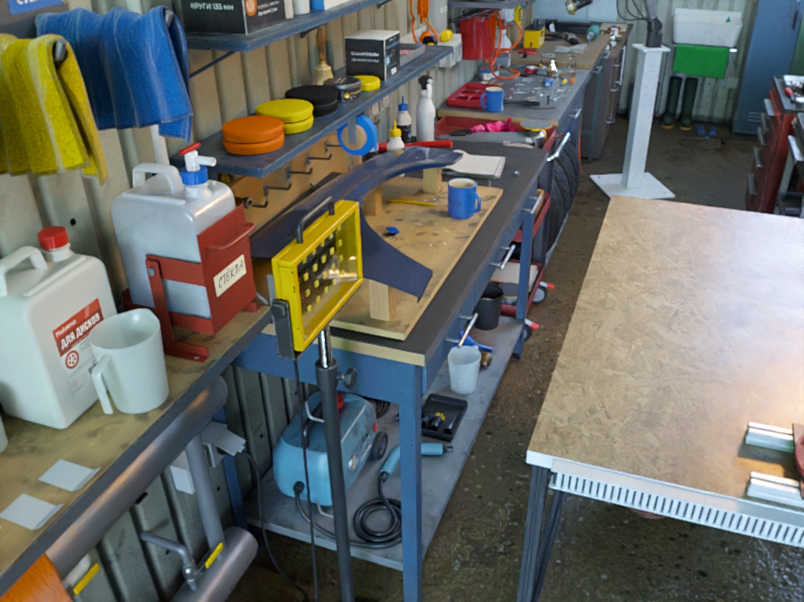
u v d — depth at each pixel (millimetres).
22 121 908
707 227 2097
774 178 3310
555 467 1257
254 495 2103
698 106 5834
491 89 3138
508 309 3007
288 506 2064
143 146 1433
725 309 1697
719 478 1218
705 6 5438
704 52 5182
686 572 2043
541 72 3702
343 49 2229
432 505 2058
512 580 2039
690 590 1989
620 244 2007
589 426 1345
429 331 1540
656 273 1857
